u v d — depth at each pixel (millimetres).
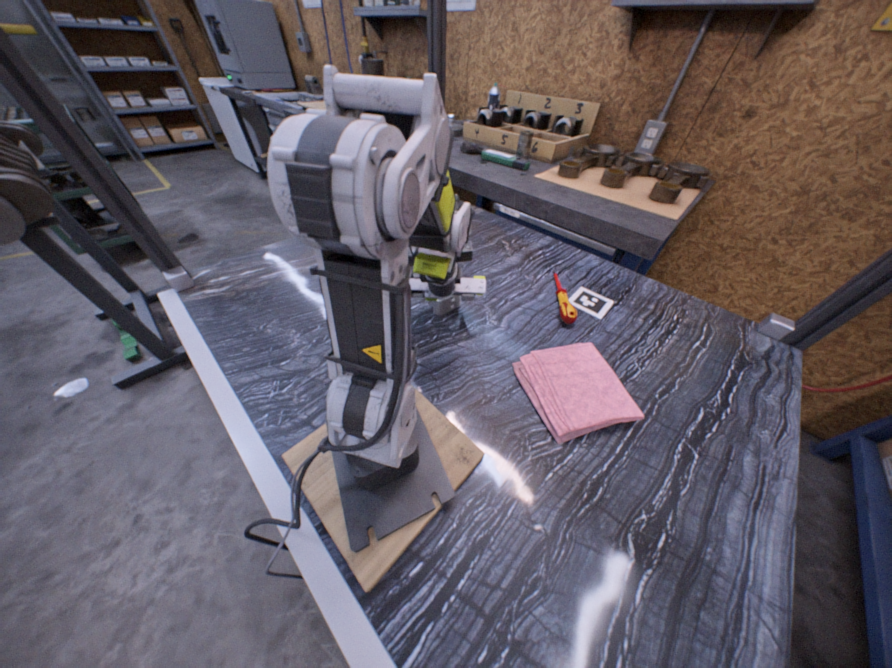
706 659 273
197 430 1221
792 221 1043
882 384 1092
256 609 850
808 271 1079
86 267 1997
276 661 780
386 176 152
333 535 314
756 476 398
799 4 759
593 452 411
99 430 1201
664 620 291
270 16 2425
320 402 448
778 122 954
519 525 344
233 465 1131
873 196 899
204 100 4055
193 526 986
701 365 538
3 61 380
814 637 860
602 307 648
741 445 429
